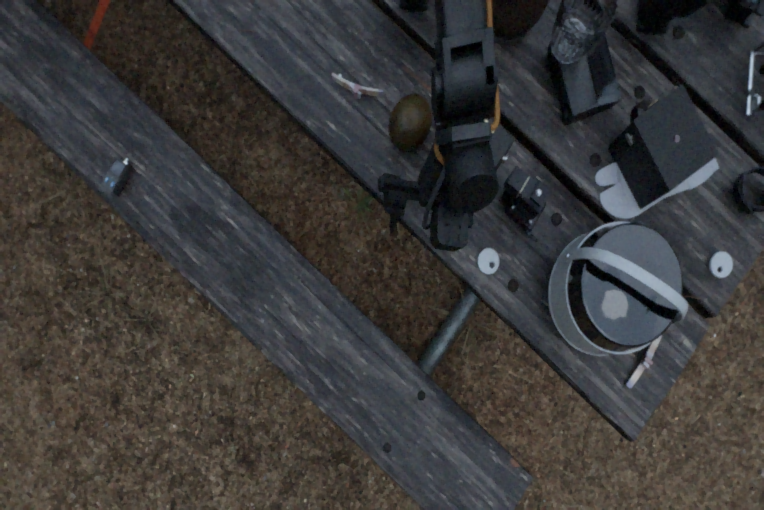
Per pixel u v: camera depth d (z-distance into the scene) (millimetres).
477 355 1655
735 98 882
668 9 800
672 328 890
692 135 784
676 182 785
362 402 1221
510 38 859
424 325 1658
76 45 1226
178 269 1228
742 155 883
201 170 1223
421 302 1657
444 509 1220
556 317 825
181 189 1225
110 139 1227
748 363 1634
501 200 894
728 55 881
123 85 1225
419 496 1221
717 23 881
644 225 724
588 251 712
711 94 882
